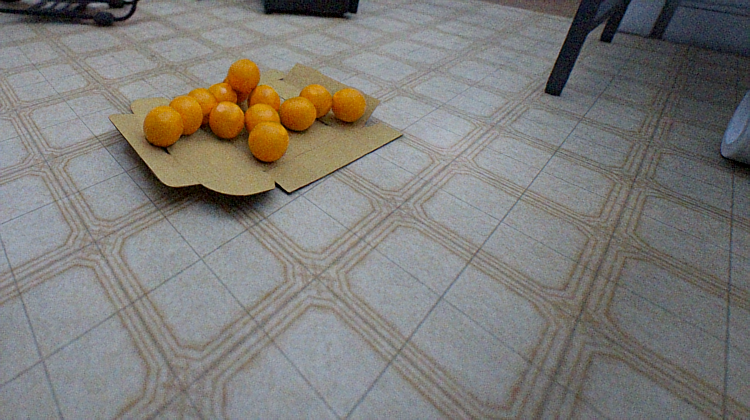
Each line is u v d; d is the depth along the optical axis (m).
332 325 0.489
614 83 1.190
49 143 0.826
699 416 0.412
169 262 0.566
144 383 0.425
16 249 0.579
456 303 0.521
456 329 0.489
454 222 0.653
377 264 0.573
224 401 0.412
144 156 0.704
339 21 1.717
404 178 0.753
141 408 0.405
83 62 1.224
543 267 0.576
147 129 0.732
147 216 0.646
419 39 1.521
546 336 0.484
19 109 0.950
